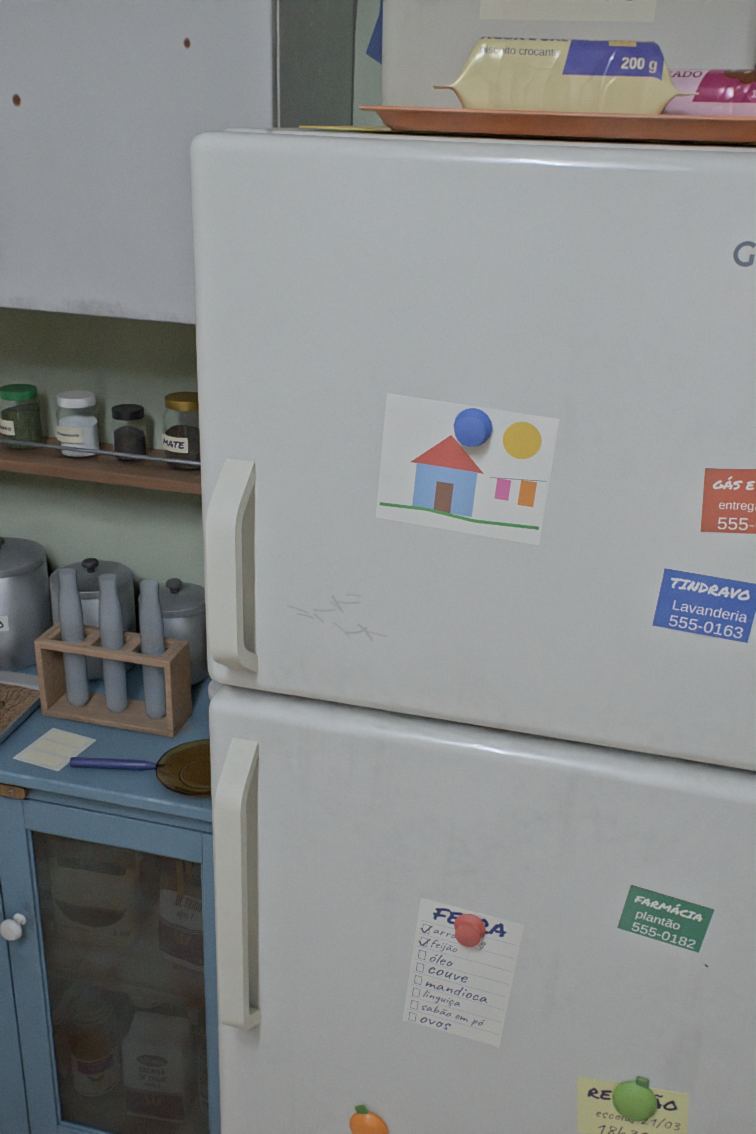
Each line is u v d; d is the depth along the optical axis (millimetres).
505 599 825
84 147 1177
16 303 1270
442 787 907
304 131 797
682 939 903
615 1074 979
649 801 862
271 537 856
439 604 841
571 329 735
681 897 889
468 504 802
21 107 1178
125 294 1231
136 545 1725
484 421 767
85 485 1705
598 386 745
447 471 796
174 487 1511
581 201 703
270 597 878
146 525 1706
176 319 1227
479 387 767
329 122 1301
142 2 1104
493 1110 1034
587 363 741
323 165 735
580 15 977
